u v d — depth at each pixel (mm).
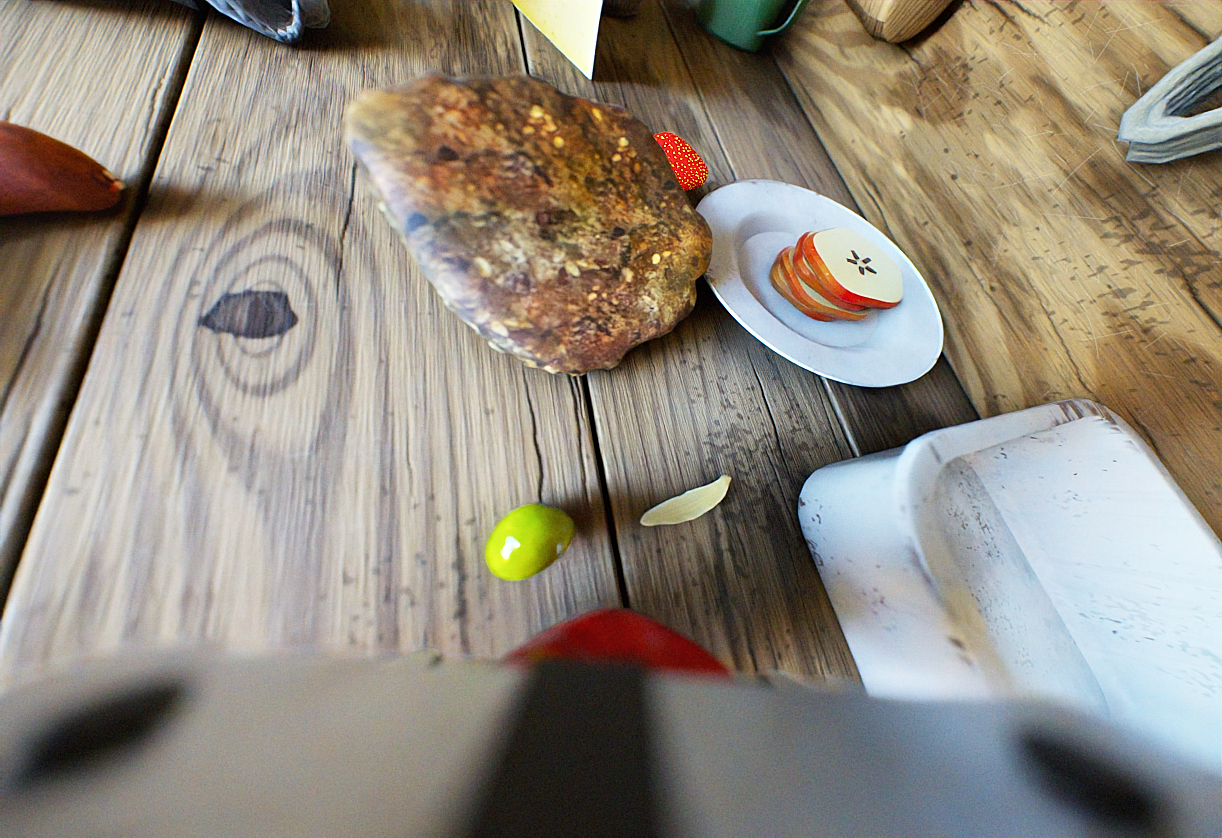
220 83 121
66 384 80
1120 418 140
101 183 87
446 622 86
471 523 96
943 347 215
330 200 118
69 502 72
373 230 119
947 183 204
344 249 113
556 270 96
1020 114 173
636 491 116
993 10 178
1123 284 150
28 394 76
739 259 176
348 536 86
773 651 112
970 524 161
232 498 81
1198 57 106
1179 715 136
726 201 173
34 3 110
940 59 201
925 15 189
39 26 107
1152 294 143
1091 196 155
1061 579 160
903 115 222
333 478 89
